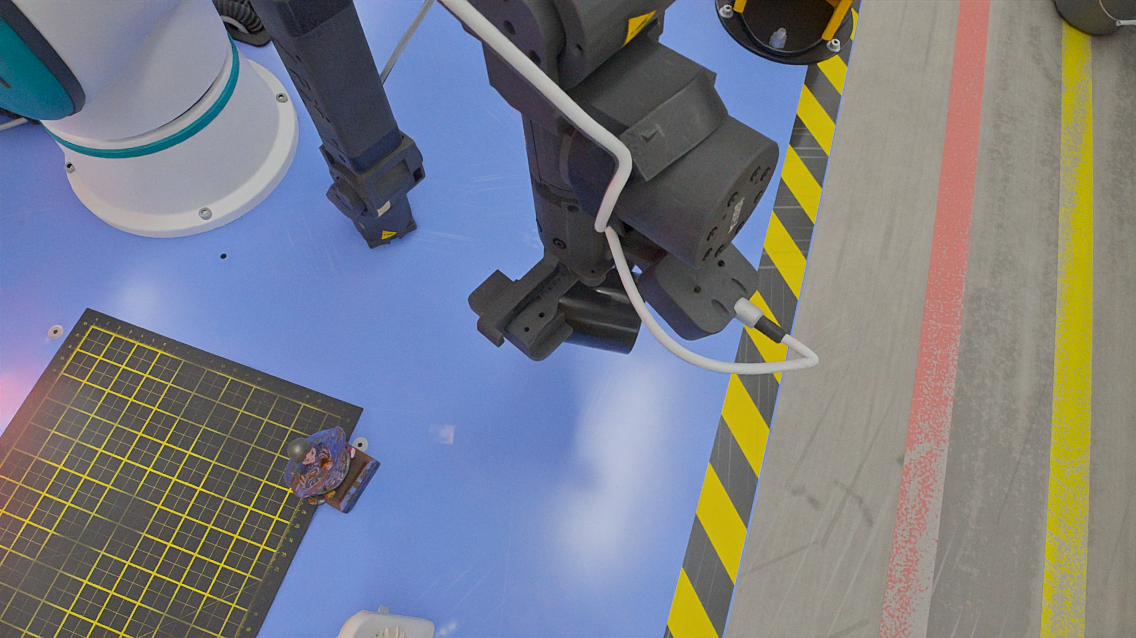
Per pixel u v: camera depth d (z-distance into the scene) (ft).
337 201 1.998
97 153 1.906
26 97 1.482
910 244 5.626
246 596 1.800
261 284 2.164
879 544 4.635
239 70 2.093
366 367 2.085
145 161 1.961
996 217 5.812
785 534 4.613
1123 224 5.904
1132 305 5.575
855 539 4.636
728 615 1.887
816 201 2.462
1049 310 5.487
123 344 2.043
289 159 2.329
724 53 2.713
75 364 2.006
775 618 4.394
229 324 2.103
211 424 1.971
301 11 1.343
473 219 2.319
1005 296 5.504
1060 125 6.304
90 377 1.995
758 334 2.234
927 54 6.517
